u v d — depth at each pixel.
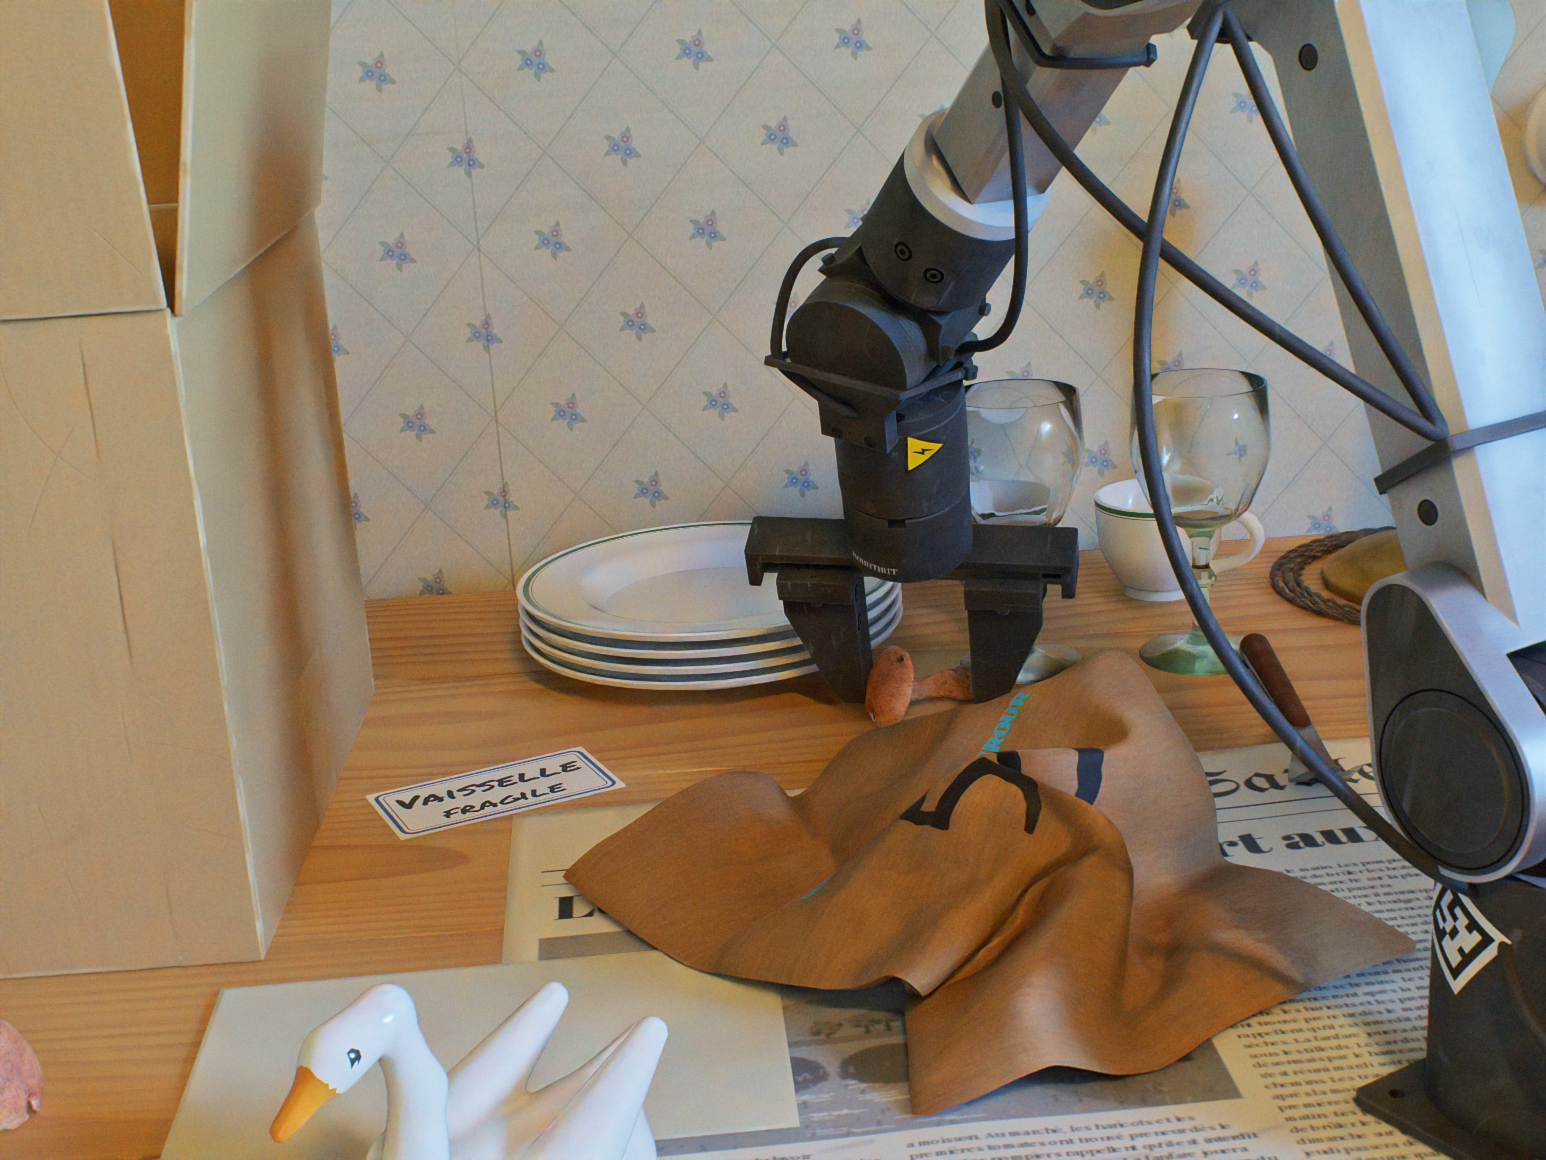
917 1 1.228
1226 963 0.772
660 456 1.301
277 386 0.955
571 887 0.903
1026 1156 0.691
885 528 0.967
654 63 1.234
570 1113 0.624
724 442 1.299
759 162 1.252
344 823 0.982
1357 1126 0.697
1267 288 1.280
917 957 0.755
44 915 0.848
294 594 0.960
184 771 0.832
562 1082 0.659
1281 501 1.318
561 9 1.224
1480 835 0.635
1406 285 0.643
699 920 0.849
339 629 1.056
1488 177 0.657
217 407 0.844
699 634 1.060
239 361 0.886
